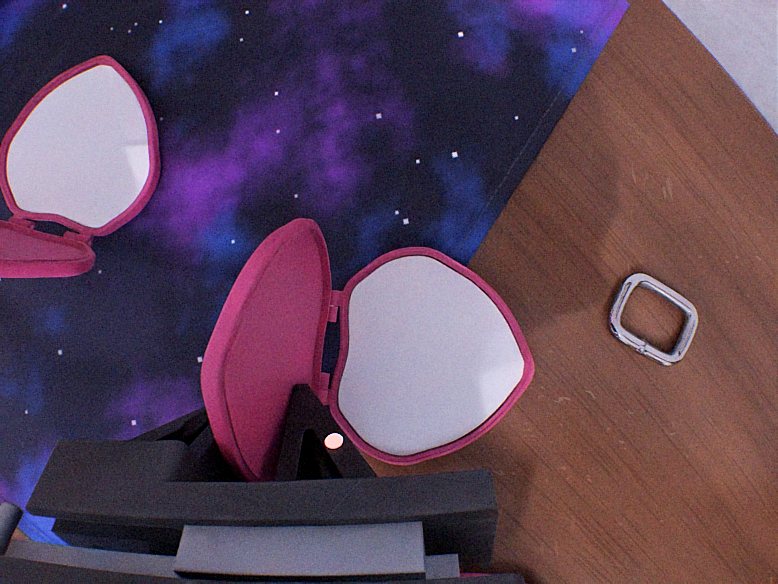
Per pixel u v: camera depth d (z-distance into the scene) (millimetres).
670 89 159
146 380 152
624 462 158
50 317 152
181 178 153
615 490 158
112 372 152
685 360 159
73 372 152
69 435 152
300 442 110
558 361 158
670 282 159
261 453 107
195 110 153
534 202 158
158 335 153
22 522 151
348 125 154
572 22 156
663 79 159
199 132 153
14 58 152
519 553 157
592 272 158
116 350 152
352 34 155
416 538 66
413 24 155
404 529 68
